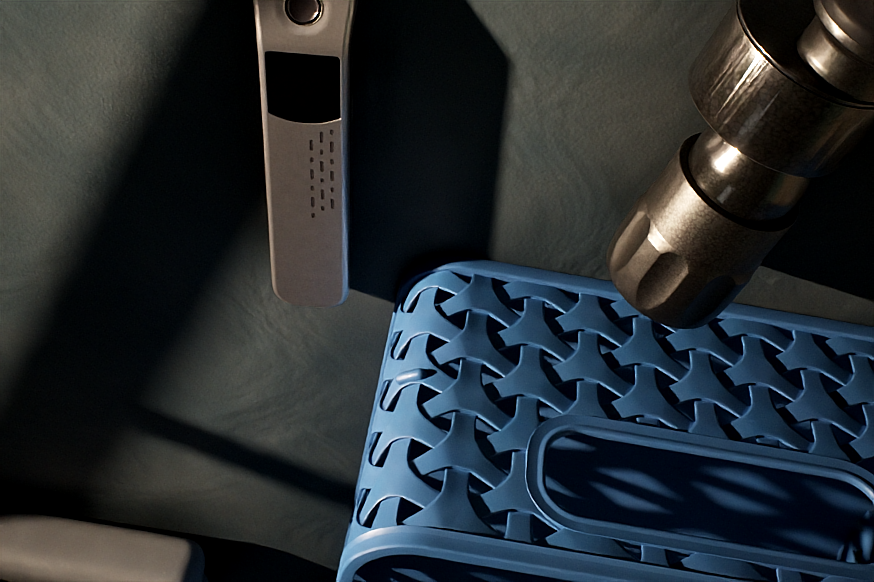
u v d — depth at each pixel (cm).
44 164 41.6
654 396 39.2
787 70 30.8
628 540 35.2
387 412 38.8
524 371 39.2
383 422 38.7
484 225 41.4
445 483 35.8
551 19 35.6
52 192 42.5
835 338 42.3
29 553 54.2
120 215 42.9
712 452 38.0
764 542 51.1
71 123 40.2
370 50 37.0
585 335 40.9
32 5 37.2
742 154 34.3
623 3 35.0
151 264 44.4
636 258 37.3
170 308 46.0
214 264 44.1
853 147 32.7
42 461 53.8
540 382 39.0
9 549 54.3
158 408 50.3
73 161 41.4
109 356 48.3
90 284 45.5
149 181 41.6
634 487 49.5
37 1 37.0
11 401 51.0
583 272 42.4
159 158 40.9
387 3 35.8
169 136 40.2
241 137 39.9
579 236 41.3
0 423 52.2
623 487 49.6
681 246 36.2
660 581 34.4
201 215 42.5
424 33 36.4
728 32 32.2
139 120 39.8
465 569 55.0
